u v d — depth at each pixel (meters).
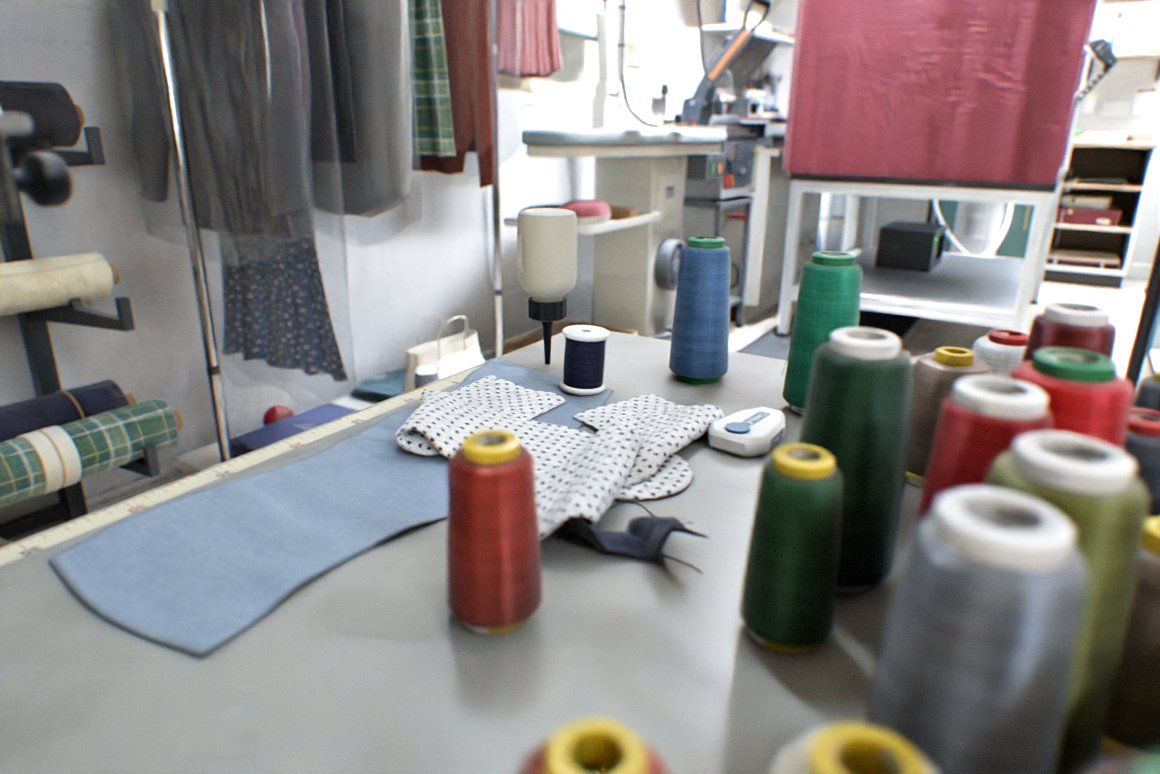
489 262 2.798
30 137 1.315
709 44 4.042
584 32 2.908
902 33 2.927
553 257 0.599
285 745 0.251
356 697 0.272
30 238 1.553
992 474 0.213
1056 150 2.768
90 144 1.241
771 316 3.919
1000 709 0.166
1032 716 0.166
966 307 3.103
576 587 0.339
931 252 3.803
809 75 3.142
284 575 0.338
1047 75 2.728
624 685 0.280
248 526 0.384
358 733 0.256
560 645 0.301
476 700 0.272
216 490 0.419
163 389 1.847
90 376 1.699
